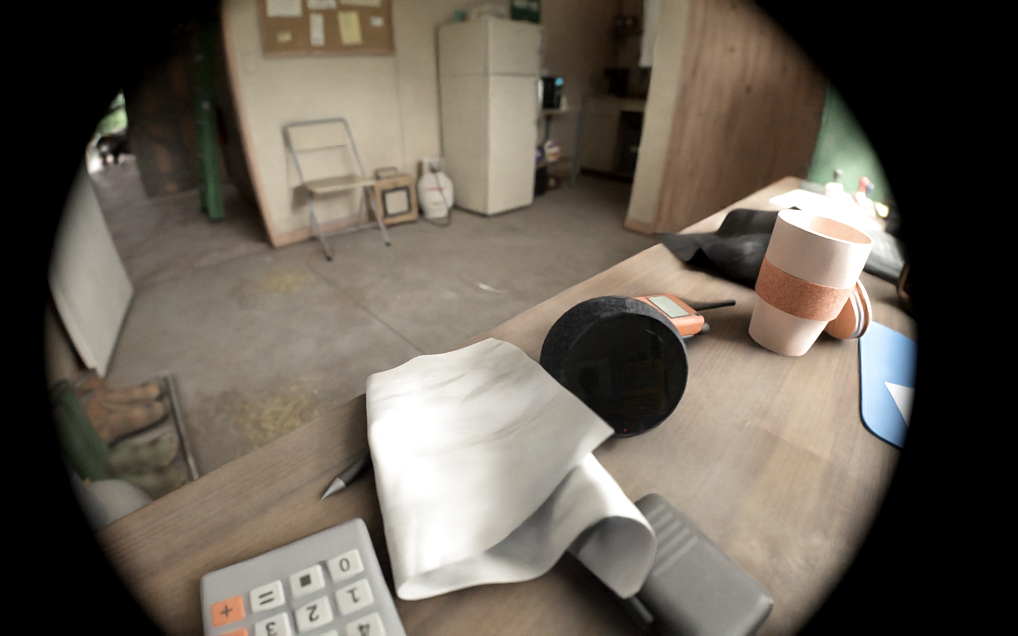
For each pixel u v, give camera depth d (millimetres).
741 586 165
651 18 2255
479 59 2562
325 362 1568
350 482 247
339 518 230
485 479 235
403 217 3046
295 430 290
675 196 2574
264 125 2291
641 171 2685
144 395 1296
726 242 487
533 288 2115
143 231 3236
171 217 3570
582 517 176
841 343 381
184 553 203
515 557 208
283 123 2363
